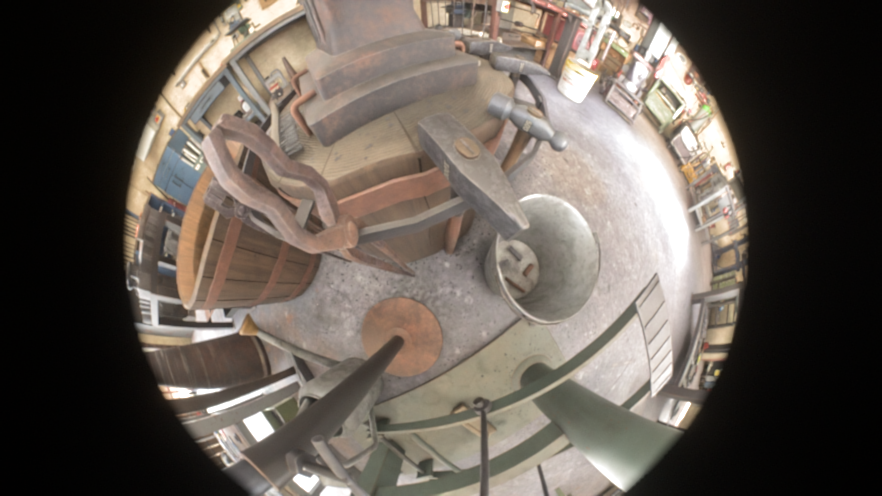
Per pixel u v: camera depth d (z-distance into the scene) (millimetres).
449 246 387
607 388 397
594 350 217
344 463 145
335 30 84
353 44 109
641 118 1070
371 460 276
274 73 739
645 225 609
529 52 1268
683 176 809
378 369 266
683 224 594
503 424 408
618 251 580
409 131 183
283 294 458
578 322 516
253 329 252
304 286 554
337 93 143
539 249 550
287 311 555
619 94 811
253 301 339
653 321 156
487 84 215
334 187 173
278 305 561
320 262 609
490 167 124
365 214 241
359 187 190
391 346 389
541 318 303
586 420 140
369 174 178
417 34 125
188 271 185
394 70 155
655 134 1000
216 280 177
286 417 315
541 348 489
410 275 443
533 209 421
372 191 199
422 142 158
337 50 107
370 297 573
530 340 501
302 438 60
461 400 452
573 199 654
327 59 115
